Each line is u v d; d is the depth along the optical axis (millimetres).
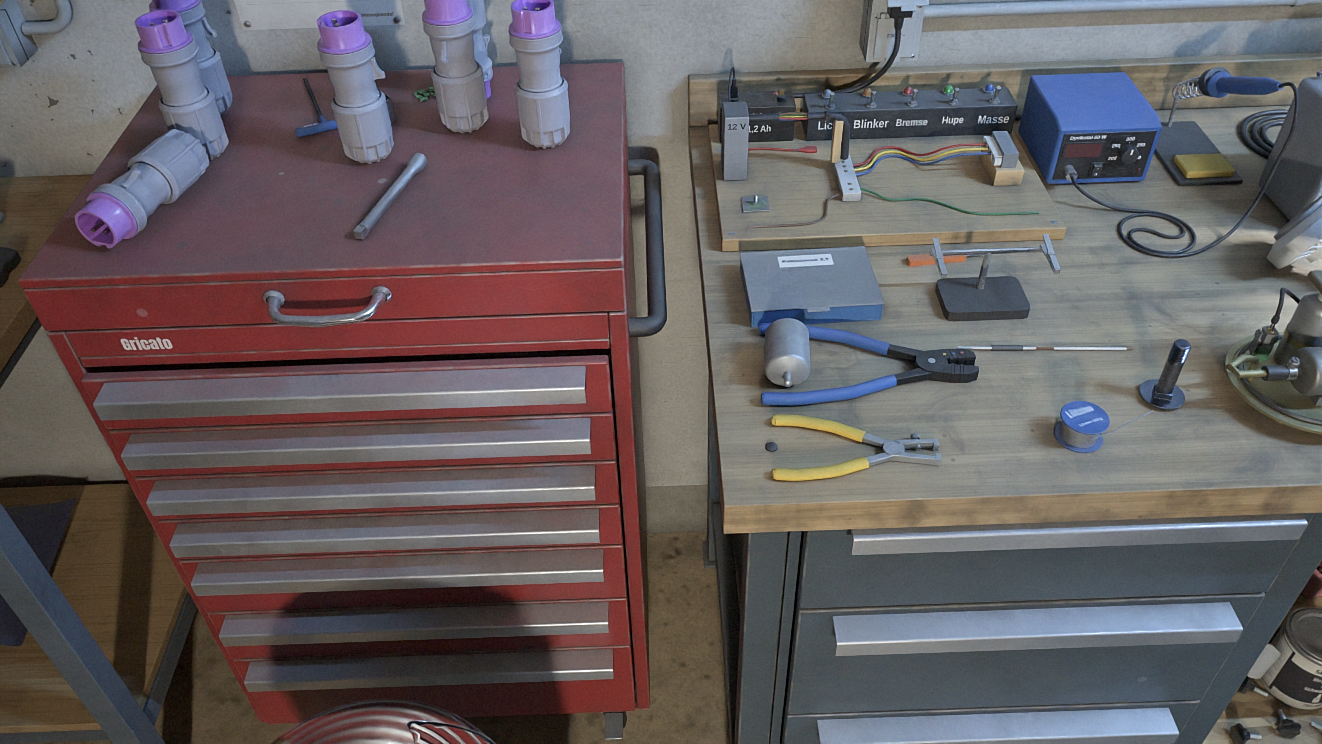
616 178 1157
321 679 1456
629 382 1159
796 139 1370
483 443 1145
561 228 1087
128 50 1362
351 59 1101
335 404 1099
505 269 1050
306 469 1215
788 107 1333
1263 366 964
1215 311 1115
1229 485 935
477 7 1220
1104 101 1287
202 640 1899
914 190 1272
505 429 1158
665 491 1972
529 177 1163
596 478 1237
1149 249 1194
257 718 1780
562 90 1164
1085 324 1105
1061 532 967
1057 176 1292
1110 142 1262
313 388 1101
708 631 1884
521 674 1456
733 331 1111
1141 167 1286
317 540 1250
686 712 1767
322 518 1274
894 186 1280
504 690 1546
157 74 1131
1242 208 1256
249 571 1315
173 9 1186
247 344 1109
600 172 1167
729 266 1197
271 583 1303
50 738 1575
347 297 1070
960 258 1189
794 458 973
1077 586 1080
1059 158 1275
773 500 936
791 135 1360
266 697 1543
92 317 1079
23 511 1755
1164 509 950
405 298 1072
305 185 1163
